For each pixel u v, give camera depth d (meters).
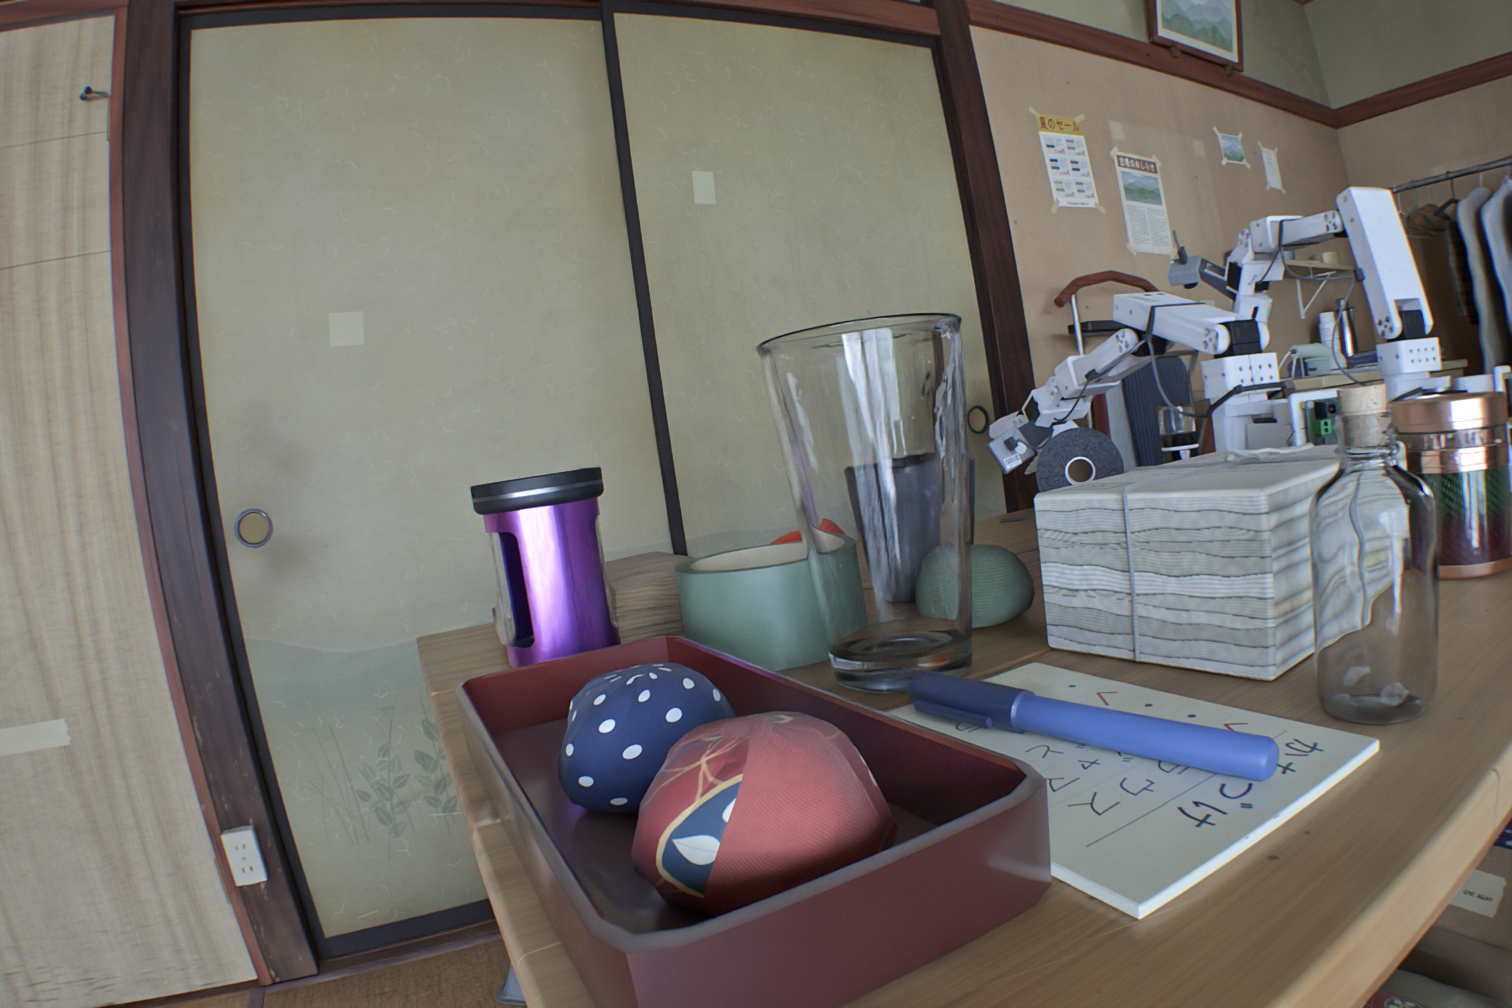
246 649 1.246
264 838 1.196
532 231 1.464
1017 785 0.170
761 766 0.167
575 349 1.502
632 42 1.509
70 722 1.074
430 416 1.388
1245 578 0.260
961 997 0.136
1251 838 0.162
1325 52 2.702
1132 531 0.301
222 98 1.211
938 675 0.281
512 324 1.450
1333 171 2.717
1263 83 2.468
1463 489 0.310
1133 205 2.119
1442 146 2.380
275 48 1.247
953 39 1.835
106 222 1.101
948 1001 0.135
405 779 1.358
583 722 0.230
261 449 1.262
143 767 1.126
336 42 1.295
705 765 0.169
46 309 1.061
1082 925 0.150
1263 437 0.522
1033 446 0.813
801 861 0.156
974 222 1.857
